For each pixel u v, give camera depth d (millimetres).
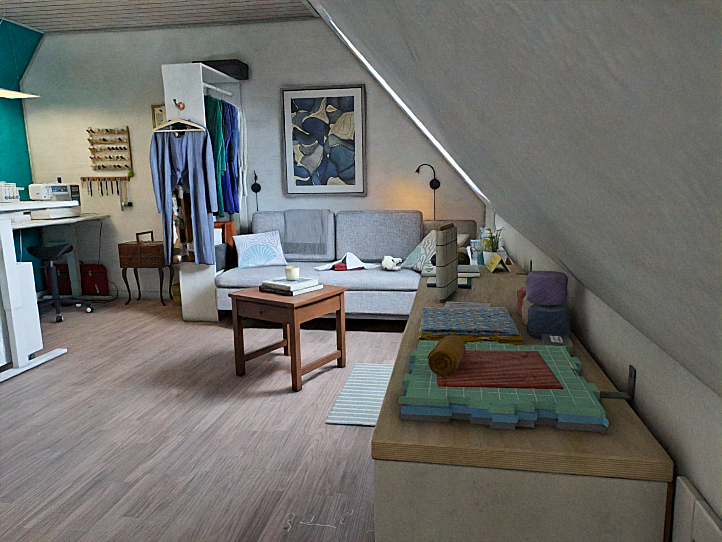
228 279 3910
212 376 3067
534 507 699
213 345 3644
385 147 4525
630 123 186
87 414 2601
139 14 4337
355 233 4354
